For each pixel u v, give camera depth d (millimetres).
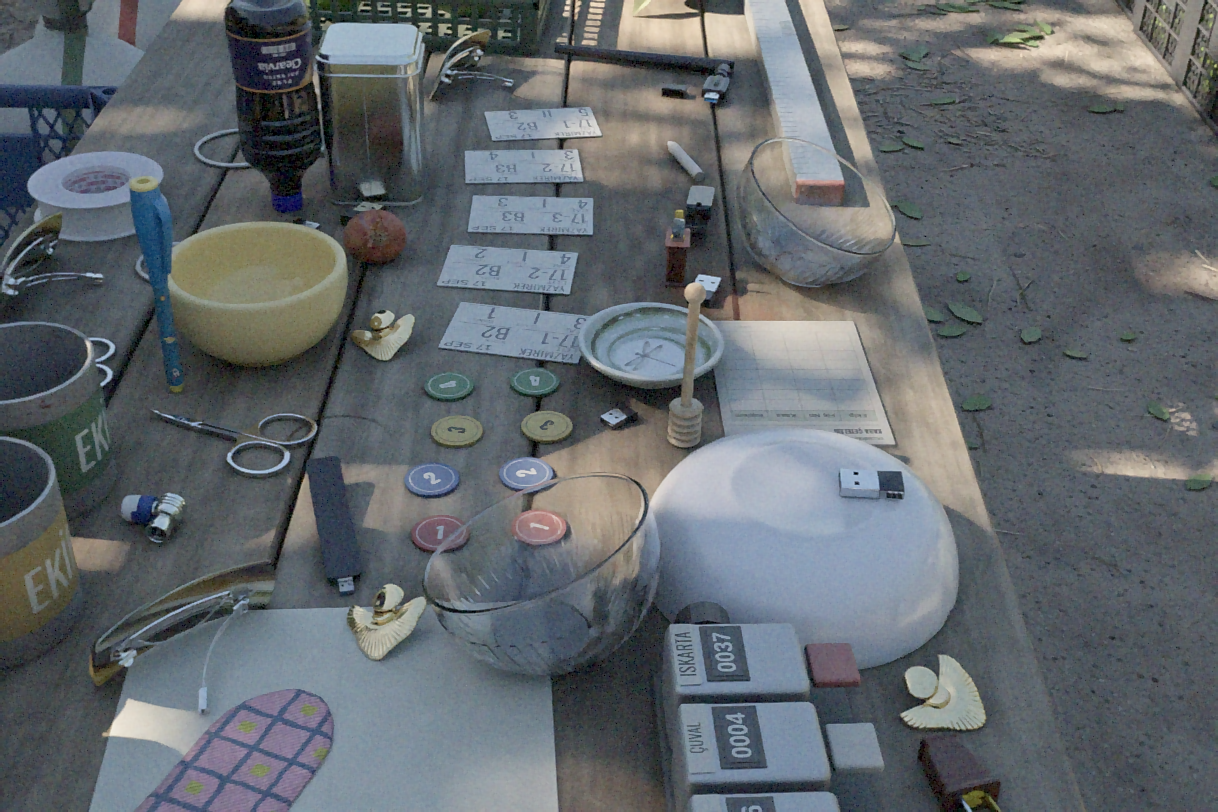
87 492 837
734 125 1324
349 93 1117
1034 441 2294
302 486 873
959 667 743
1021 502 2164
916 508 795
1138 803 1702
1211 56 3313
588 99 1363
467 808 676
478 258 1102
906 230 2864
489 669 750
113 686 733
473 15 1427
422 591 798
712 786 631
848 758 648
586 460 901
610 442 918
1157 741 1783
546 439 913
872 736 659
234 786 679
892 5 3940
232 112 1311
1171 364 2493
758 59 1441
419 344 1004
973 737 723
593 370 985
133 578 799
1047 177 3089
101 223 1106
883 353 1013
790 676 680
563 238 1137
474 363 986
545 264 1098
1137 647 1916
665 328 1008
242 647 757
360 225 1072
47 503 721
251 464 887
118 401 937
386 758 699
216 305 920
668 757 694
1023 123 3317
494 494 870
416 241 1124
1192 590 2012
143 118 1294
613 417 931
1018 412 2359
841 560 756
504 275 1082
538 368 979
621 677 750
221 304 921
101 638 703
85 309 1027
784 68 1387
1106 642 1922
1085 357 2503
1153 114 3381
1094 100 3439
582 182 1217
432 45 1447
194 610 748
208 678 739
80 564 807
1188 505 2170
